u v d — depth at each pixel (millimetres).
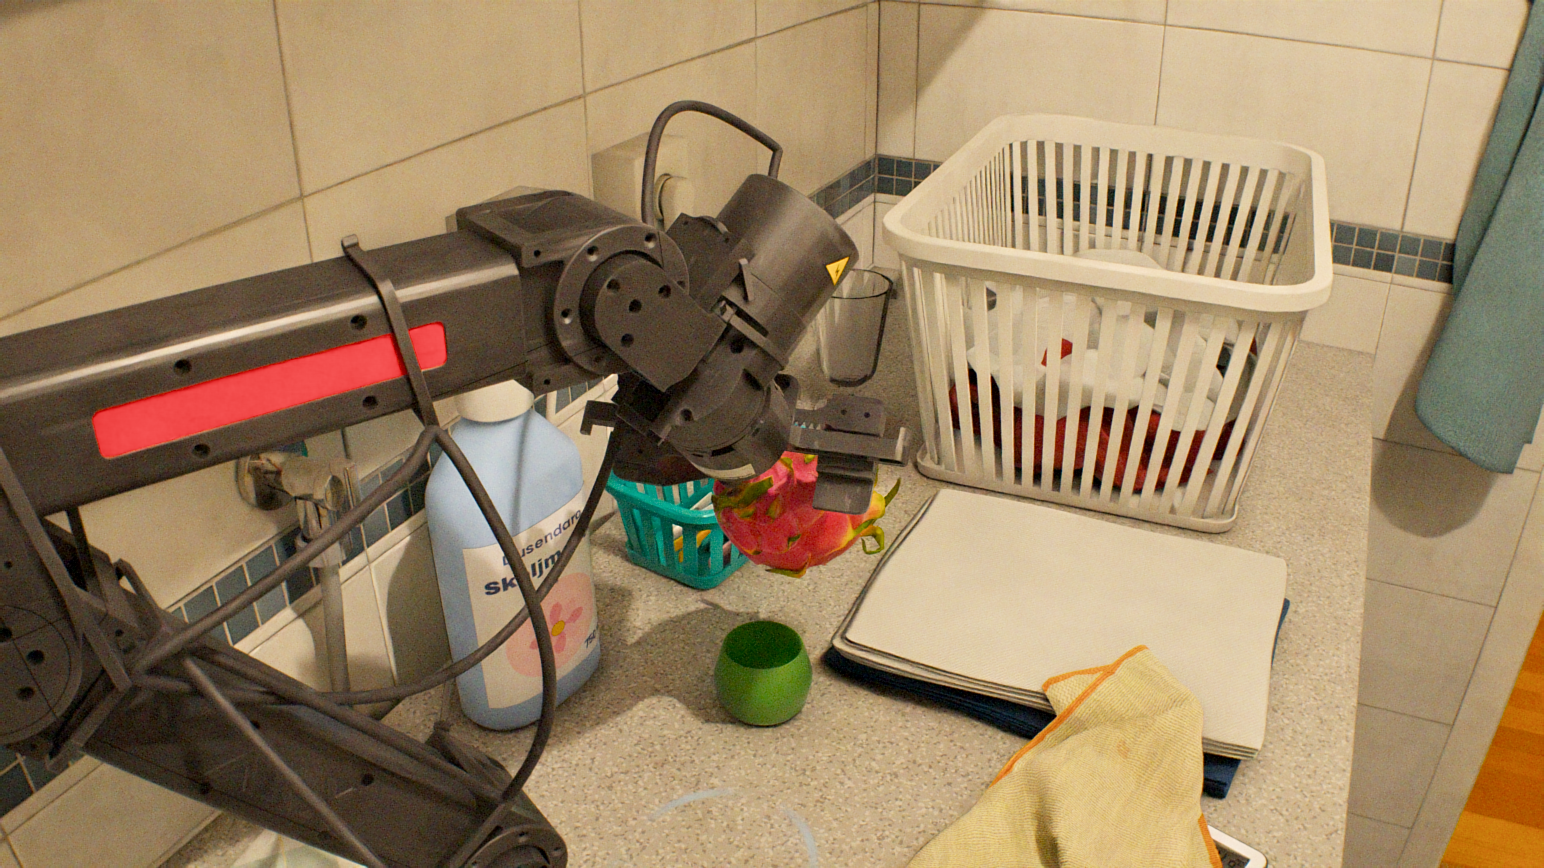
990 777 740
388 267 410
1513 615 1376
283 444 388
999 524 926
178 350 353
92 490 349
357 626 800
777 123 1245
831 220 499
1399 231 1275
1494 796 1855
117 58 545
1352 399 1224
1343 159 1265
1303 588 917
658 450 614
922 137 1484
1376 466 1390
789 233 495
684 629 882
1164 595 835
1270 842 679
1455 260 1225
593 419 621
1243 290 851
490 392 692
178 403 358
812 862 678
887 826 704
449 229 805
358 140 712
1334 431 1158
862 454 585
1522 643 1384
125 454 352
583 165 941
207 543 664
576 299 434
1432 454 1351
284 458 683
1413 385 1330
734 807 719
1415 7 1163
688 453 546
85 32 525
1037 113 1361
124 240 573
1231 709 723
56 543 386
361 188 724
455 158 799
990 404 1009
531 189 860
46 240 531
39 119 514
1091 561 874
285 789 432
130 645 376
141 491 614
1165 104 1332
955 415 1143
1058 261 901
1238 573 859
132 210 574
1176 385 927
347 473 659
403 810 474
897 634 802
